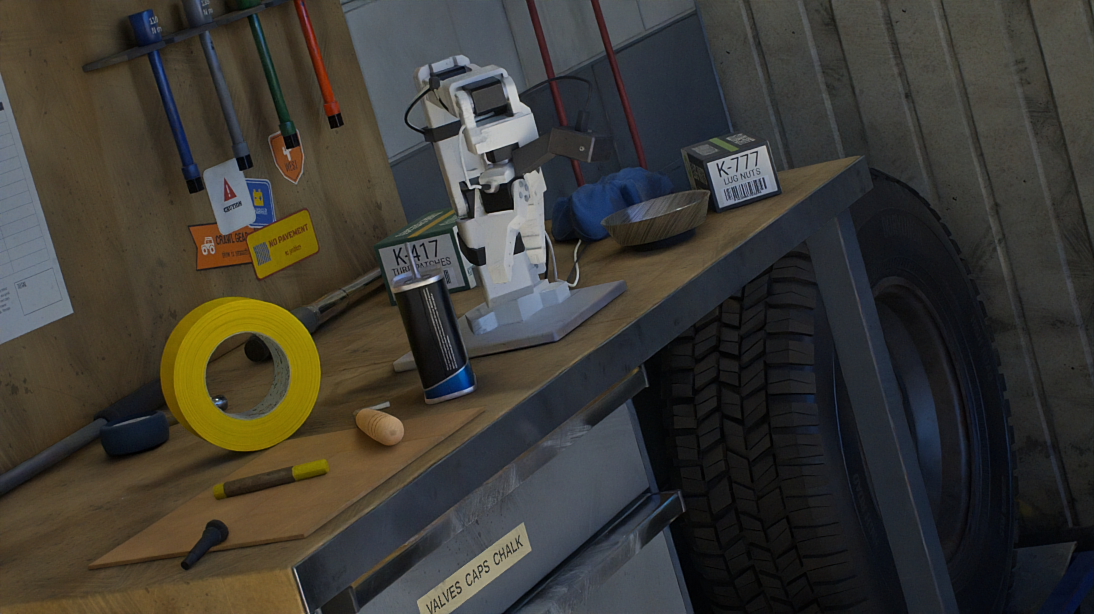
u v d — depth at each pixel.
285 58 3.105
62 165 2.727
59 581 2.093
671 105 4.049
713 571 3.445
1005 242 4.083
